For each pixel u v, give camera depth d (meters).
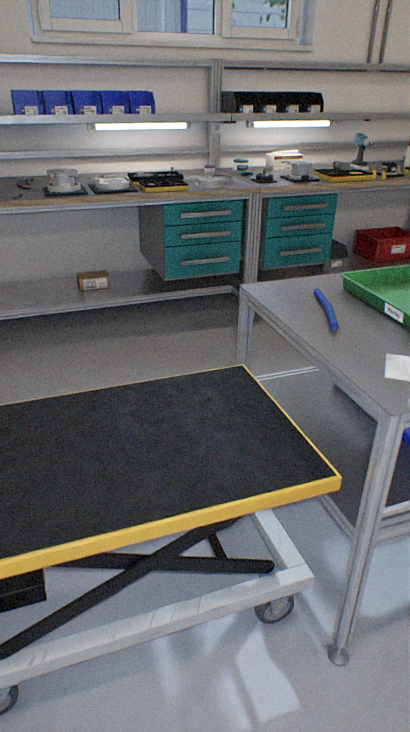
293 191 3.139
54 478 1.258
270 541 1.632
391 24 3.617
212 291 3.507
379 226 4.359
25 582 1.455
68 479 1.256
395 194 4.267
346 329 1.450
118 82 3.212
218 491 1.228
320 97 3.415
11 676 1.267
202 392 1.605
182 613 1.401
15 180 3.031
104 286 3.409
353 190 3.275
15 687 1.355
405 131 4.034
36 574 1.478
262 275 3.692
